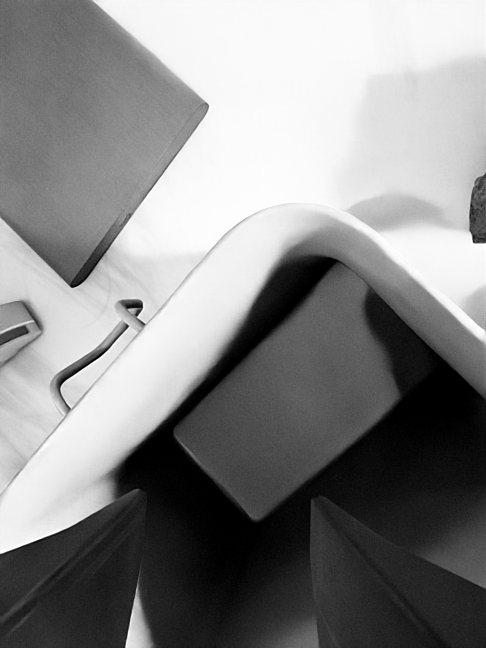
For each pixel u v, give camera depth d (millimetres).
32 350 351
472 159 252
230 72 280
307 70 268
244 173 287
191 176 296
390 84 257
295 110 273
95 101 288
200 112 279
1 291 351
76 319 336
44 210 310
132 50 277
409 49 252
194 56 284
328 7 260
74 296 334
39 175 307
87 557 65
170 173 300
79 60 287
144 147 284
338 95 265
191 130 287
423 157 258
